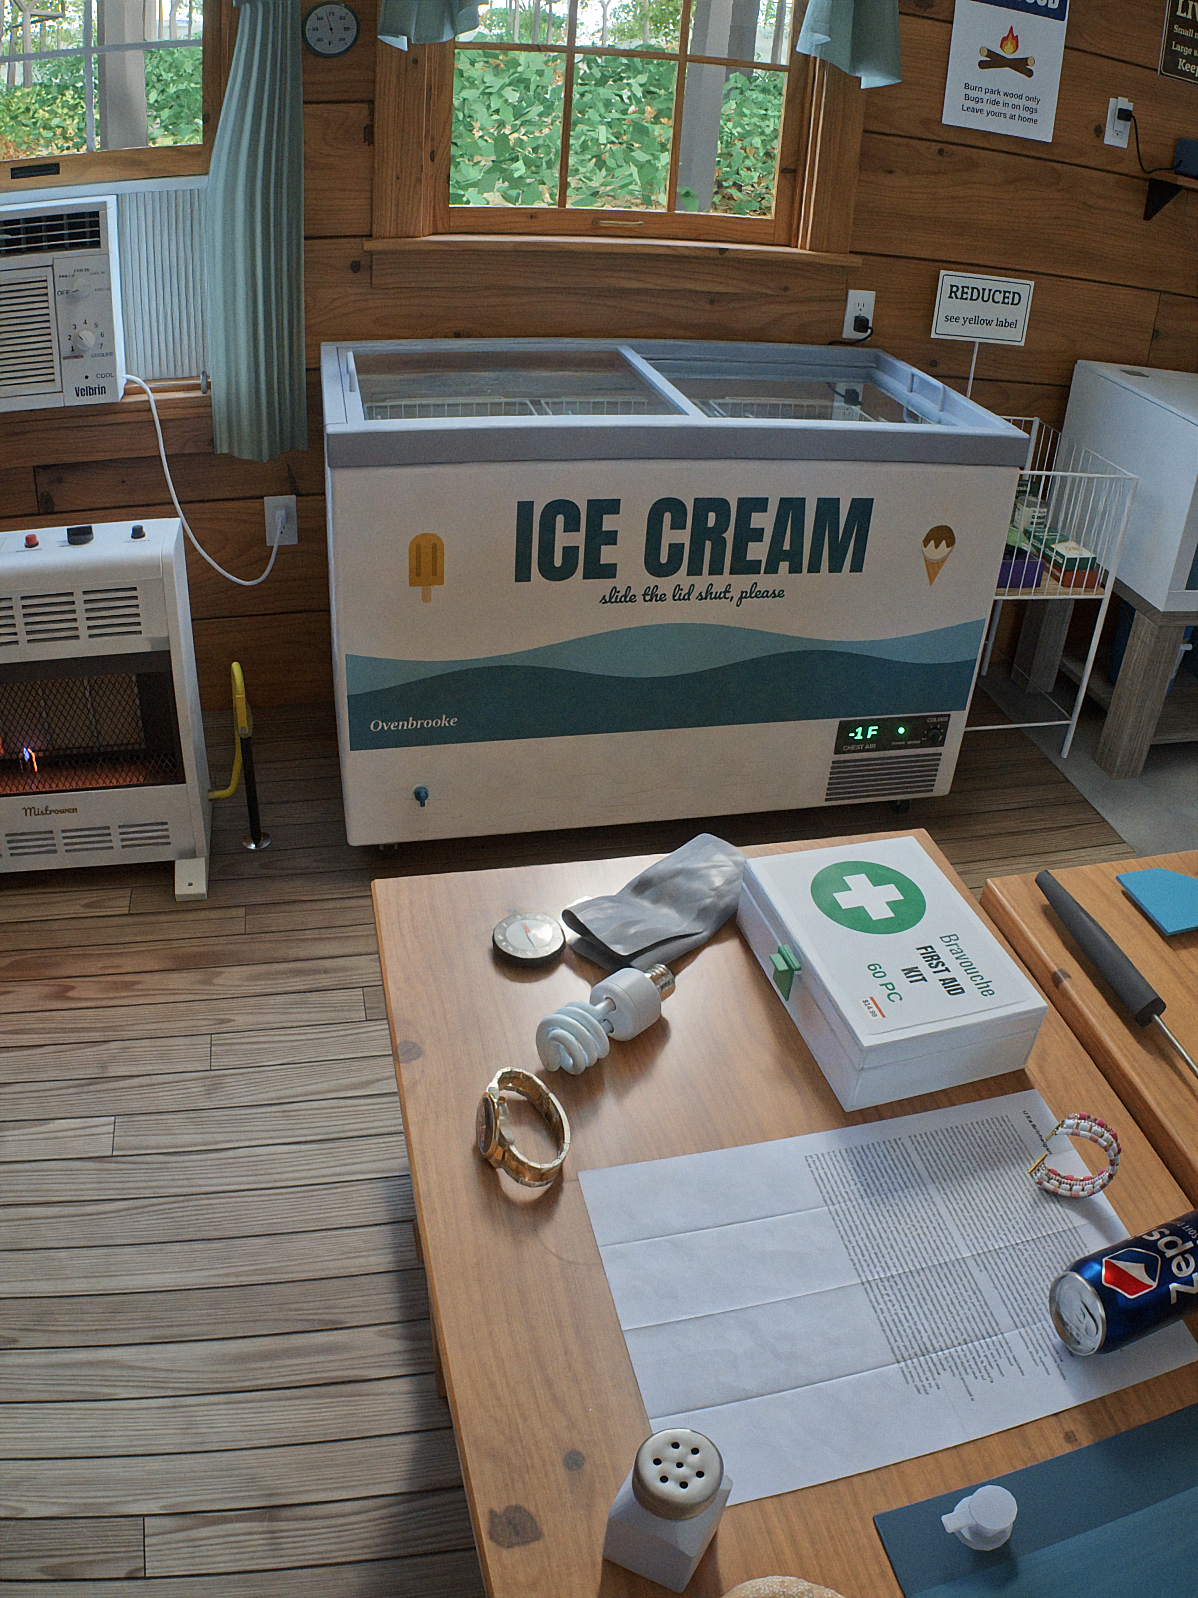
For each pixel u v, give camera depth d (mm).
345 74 2083
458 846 2369
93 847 2146
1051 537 2650
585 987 877
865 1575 509
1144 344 2796
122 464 2395
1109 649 3146
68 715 2112
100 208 1990
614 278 2425
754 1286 662
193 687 2151
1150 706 2648
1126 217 2596
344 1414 1341
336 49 2037
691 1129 766
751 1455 568
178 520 2034
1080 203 2555
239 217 2102
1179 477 2386
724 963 909
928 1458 566
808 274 2510
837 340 2626
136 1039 1853
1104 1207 715
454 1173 722
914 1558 514
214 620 2638
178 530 2004
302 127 2029
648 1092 792
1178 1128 749
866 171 2421
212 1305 1454
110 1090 1754
